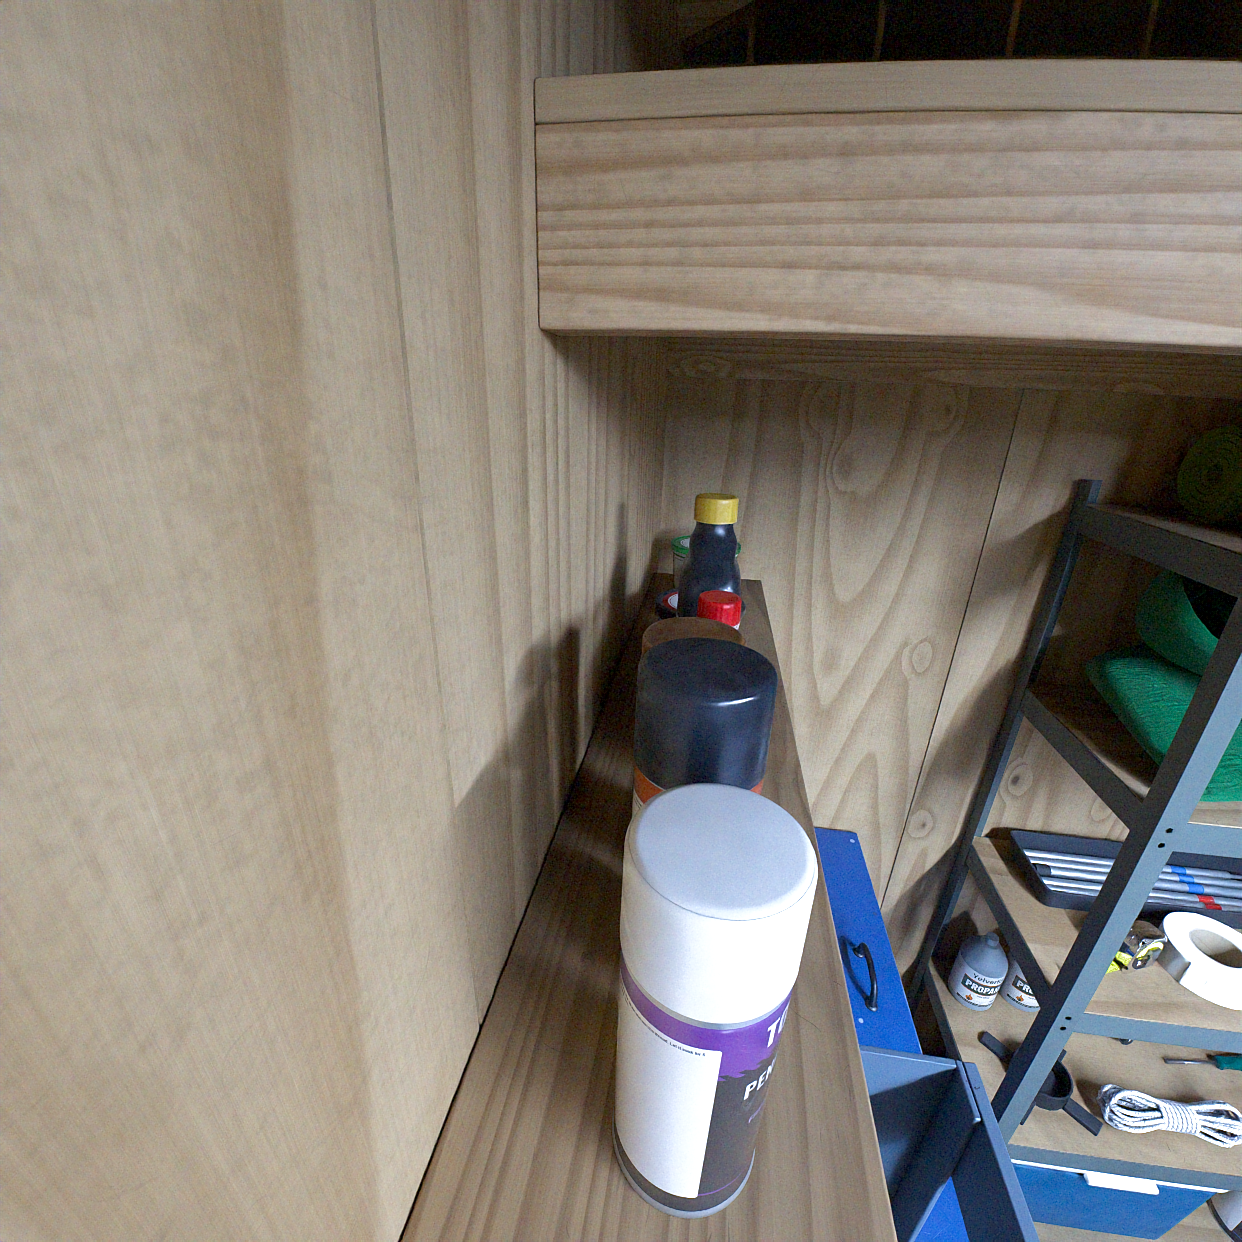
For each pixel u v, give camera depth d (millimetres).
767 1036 185
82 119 79
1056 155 230
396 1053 203
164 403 97
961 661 1126
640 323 282
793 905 164
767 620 842
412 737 198
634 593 799
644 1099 204
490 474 247
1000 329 257
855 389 978
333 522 146
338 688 154
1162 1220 1128
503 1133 249
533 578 322
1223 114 215
